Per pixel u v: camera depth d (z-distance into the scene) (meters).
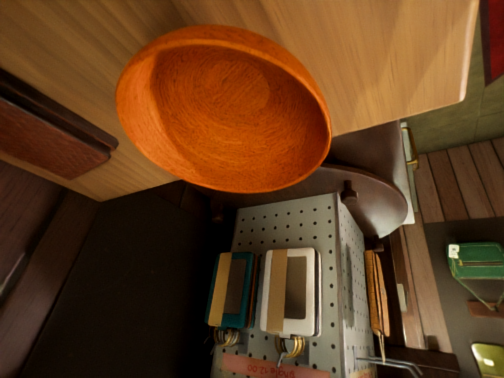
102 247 0.379
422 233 1.311
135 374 0.389
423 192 1.403
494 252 1.046
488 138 1.355
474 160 1.348
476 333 1.040
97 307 0.359
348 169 0.378
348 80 0.162
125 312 0.391
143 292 0.422
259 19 0.135
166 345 0.442
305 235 0.417
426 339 1.110
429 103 0.171
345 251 0.406
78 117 0.215
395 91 0.165
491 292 1.074
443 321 1.109
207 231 0.582
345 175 0.380
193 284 0.519
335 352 0.317
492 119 1.243
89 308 0.351
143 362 0.402
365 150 0.400
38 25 0.151
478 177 1.301
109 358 0.362
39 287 0.313
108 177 0.311
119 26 0.146
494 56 0.978
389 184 0.401
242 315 0.342
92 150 0.223
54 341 0.314
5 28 0.155
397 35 0.135
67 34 0.153
